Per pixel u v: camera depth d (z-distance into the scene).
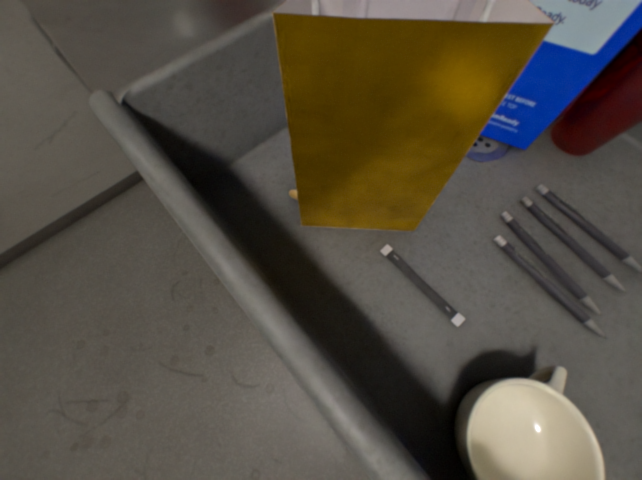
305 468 0.899
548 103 0.313
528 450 0.251
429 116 0.184
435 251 0.326
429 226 0.337
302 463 0.904
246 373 0.995
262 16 0.259
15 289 1.096
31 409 0.955
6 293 1.091
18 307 1.073
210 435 0.930
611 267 0.320
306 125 0.197
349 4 0.185
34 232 1.111
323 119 0.191
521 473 0.244
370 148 0.214
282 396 0.970
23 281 1.107
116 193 1.228
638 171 0.365
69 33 0.280
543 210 0.331
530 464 0.246
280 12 0.139
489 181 0.359
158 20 0.287
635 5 0.230
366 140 0.206
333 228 0.336
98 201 1.198
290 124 0.197
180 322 1.054
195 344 1.028
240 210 0.344
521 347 0.290
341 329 0.296
